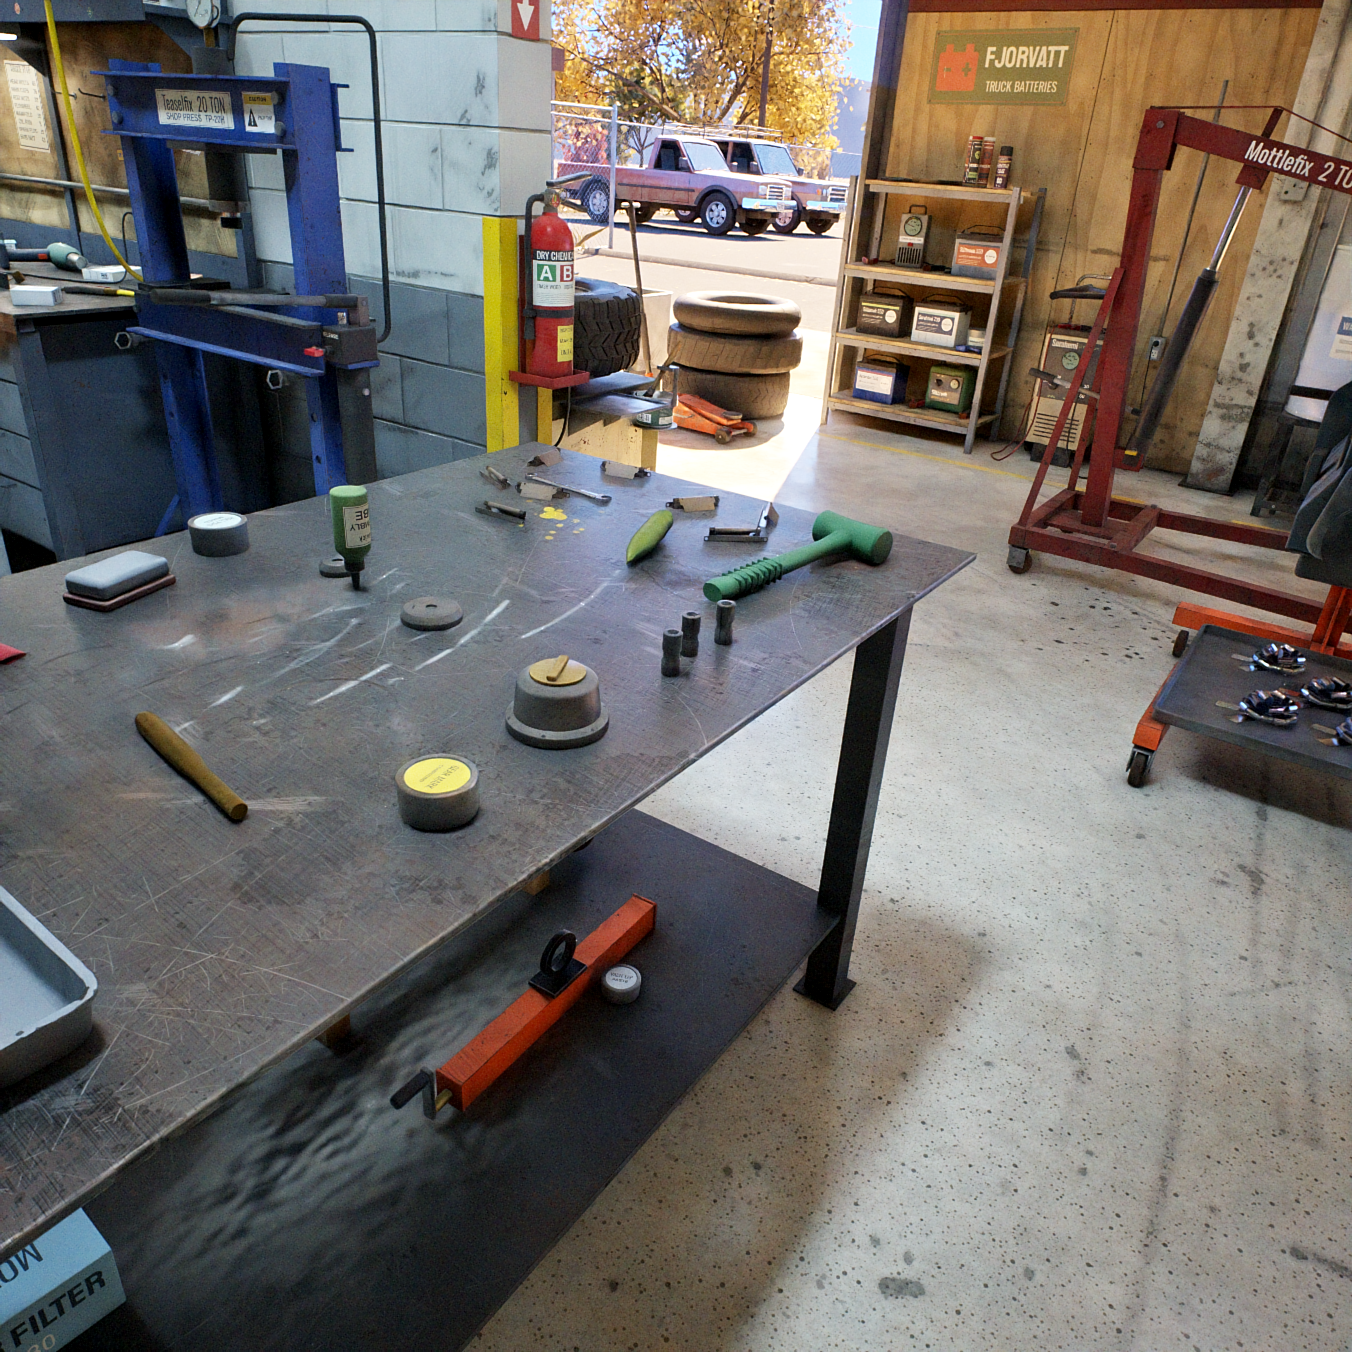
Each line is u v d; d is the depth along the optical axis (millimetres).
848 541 1507
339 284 2551
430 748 989
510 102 2549
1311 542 2164
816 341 8874
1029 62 5289
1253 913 2226
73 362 2933
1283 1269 1496
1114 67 5091
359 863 827
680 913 1800
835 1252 1478
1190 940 2134
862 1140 1650
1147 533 4175
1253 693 2786
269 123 2359
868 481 5067
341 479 2737
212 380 3292
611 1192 1541
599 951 1631
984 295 5807
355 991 704
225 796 868
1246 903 2256
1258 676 2885
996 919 2157
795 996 1924
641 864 1916
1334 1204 1597
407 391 3045
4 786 892
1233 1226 1553
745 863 1963
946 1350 1364
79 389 2969
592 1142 1376
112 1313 1143
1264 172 3404
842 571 1482
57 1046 630
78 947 726
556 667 1010
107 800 883
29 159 3691
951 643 3398
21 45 3366
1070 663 3314
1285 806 2621
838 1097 1723
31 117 3594
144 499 3228
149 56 3135
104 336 2981
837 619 1326
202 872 806
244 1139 1349
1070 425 5379
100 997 686
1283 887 2316
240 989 700
